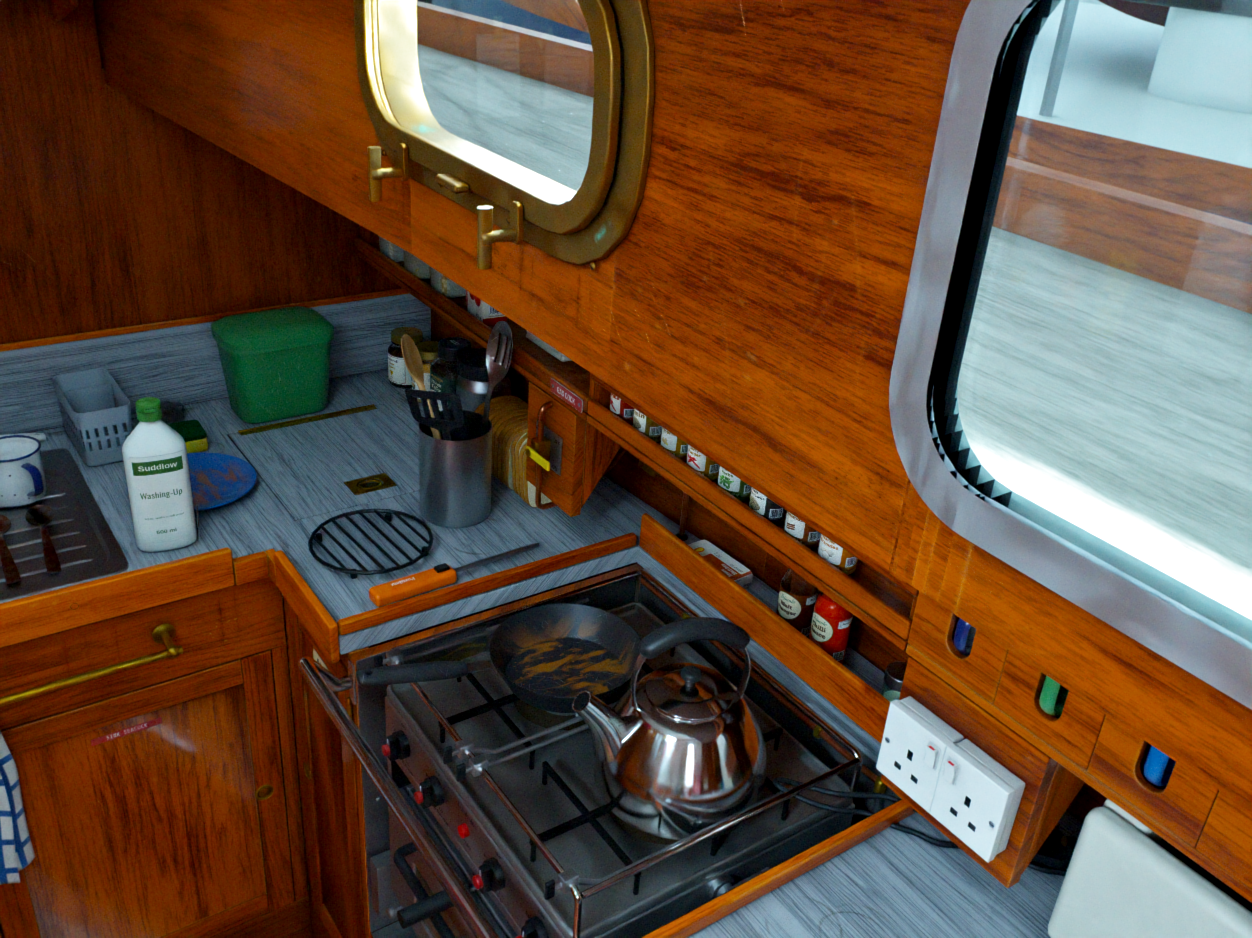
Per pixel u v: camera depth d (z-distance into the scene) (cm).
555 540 173.0
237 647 170.6
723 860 124.3
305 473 185.8
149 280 192.4
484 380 192.6
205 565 159.0
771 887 115.2
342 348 218.2
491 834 126.1
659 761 121.8
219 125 143.9
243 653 171.7
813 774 139.3
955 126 55.4
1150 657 53.4
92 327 190.3
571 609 154.1
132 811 172.7
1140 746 92.9
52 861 168.3
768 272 69.7
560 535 174.4
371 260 205.7
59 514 170.2
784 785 137.3
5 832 153.5
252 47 130.2
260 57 129.2
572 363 169.8
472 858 132.9
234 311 203.0
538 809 130.9
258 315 200.0
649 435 146.8
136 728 166.8
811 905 114.8
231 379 196.9
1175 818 91.6
